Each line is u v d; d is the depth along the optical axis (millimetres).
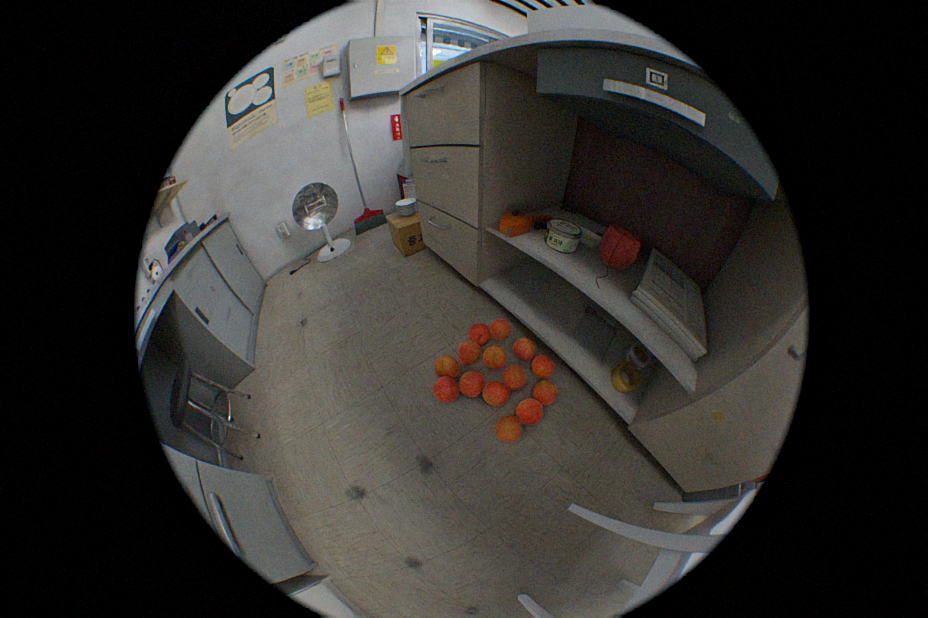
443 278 962
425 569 202
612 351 586
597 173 550
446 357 614
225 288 470
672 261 469
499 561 233
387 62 415
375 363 669
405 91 359
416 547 263
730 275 205
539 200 672
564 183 688
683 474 201
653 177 366
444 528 322
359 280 971
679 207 341
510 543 281
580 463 436
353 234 1358
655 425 314
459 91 278
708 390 171
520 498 386
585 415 540
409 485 410
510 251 784
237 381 482
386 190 1383
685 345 276
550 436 508
